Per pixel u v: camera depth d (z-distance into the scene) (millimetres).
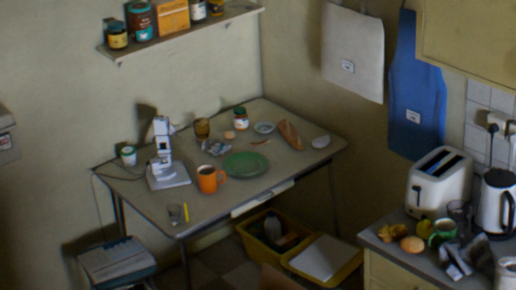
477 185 2879
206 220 2799
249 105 3686
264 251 3527
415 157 3086
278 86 3701
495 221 2538
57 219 2977
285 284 2892
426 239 2558
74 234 3064
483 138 2902
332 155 3309
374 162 3375
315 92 3518
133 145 3238
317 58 3441
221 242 3781
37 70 2769
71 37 2866
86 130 3018
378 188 3407
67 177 2983
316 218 3807
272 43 3639
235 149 3298
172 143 3312
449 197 2623
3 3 2587
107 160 3138
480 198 2567
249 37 3651
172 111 3377
